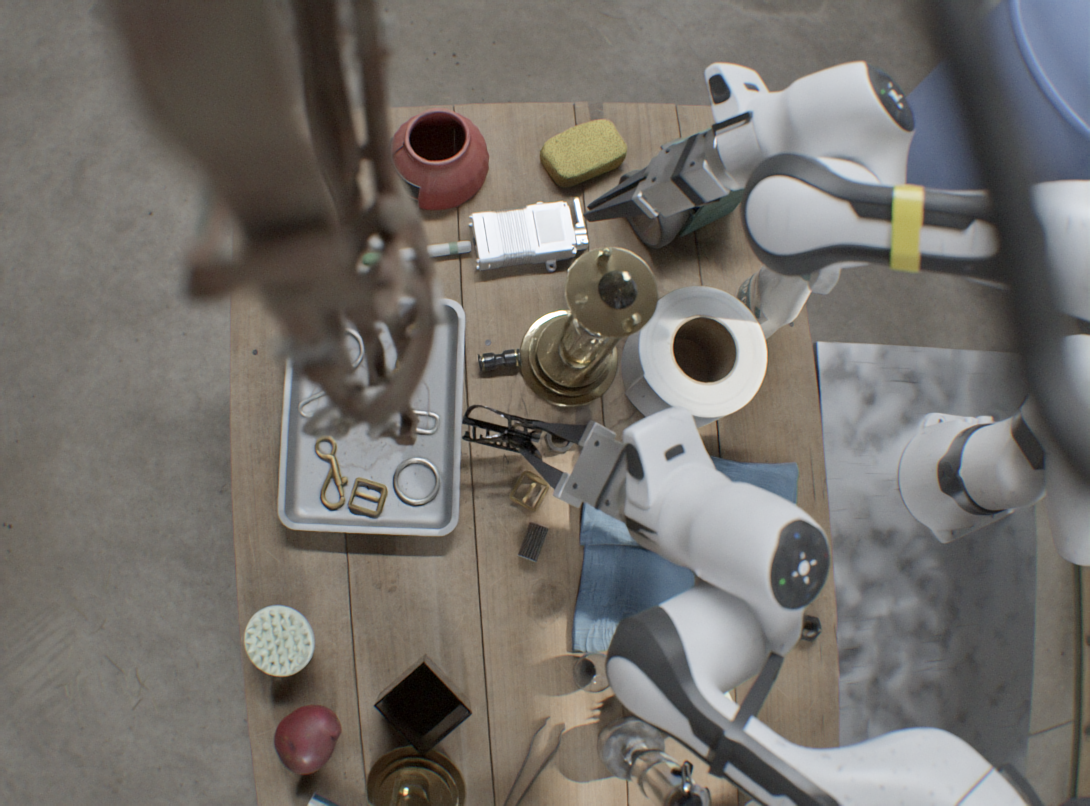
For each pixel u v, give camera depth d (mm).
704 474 707
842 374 1122
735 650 650
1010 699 1066
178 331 1807
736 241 1096
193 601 1713
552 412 1036
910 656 1064
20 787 1588
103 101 1885
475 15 2005
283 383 1012
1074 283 74
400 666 969
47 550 1696
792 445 1056
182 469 1758
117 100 1888
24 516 1703
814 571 623
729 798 972
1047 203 75
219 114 120
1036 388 73
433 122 1073
